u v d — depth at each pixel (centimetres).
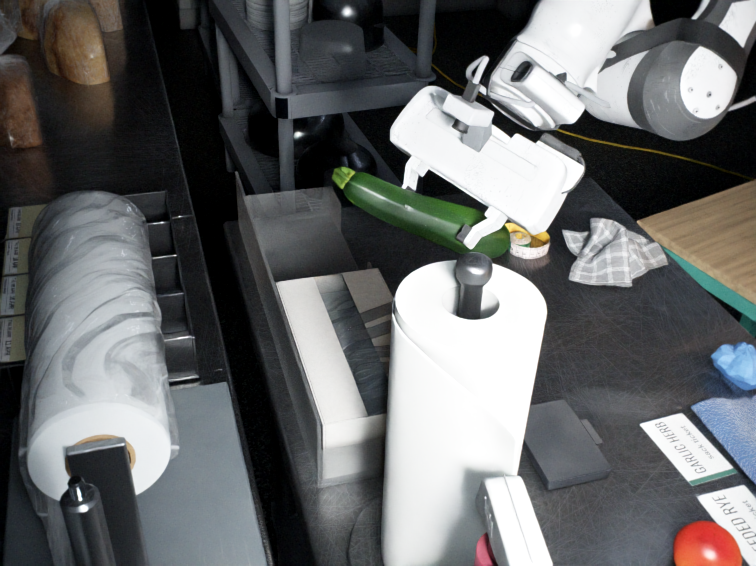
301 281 99.9
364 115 365.0
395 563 72.9
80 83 163.4
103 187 132.0
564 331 106.4
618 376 99.9
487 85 85.4
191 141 340.3
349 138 298.7
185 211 127.0
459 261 59.4
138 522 58.9
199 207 299.4
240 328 245.5
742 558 79.9
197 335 103.7
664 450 90.5
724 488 86.6
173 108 364.8
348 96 223.2
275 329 105.1
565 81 83.6
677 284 115.4
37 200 128.3
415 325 59.2
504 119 365.8
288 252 119.0
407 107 90.8
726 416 92.6
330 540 80.0
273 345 102.6
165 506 79.9
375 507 81.7
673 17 417.4
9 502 79.9
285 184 233.7
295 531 152.0
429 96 89.7
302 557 147.7
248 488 82.0
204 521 78.6
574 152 83.3
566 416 92.3
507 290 62.9
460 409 57.0
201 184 312.6
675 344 105.0
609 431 92.6
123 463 55.4
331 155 262.6
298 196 264.2
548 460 87.0
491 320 59.9
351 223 125.7
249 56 238.3
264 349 101.9
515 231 124.6
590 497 85.1
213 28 382.2
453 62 417.3
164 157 140.6
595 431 90.6
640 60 82.0
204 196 305.6
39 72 167.4
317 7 239.2
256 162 281.3
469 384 59.0
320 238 122.1
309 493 84.4
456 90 389.6
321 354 89.4
